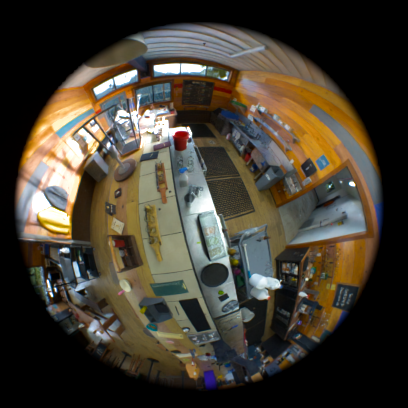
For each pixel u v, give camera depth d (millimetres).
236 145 2526
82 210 1118
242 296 1310
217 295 721
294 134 826
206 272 812
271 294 1276
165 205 758
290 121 709
